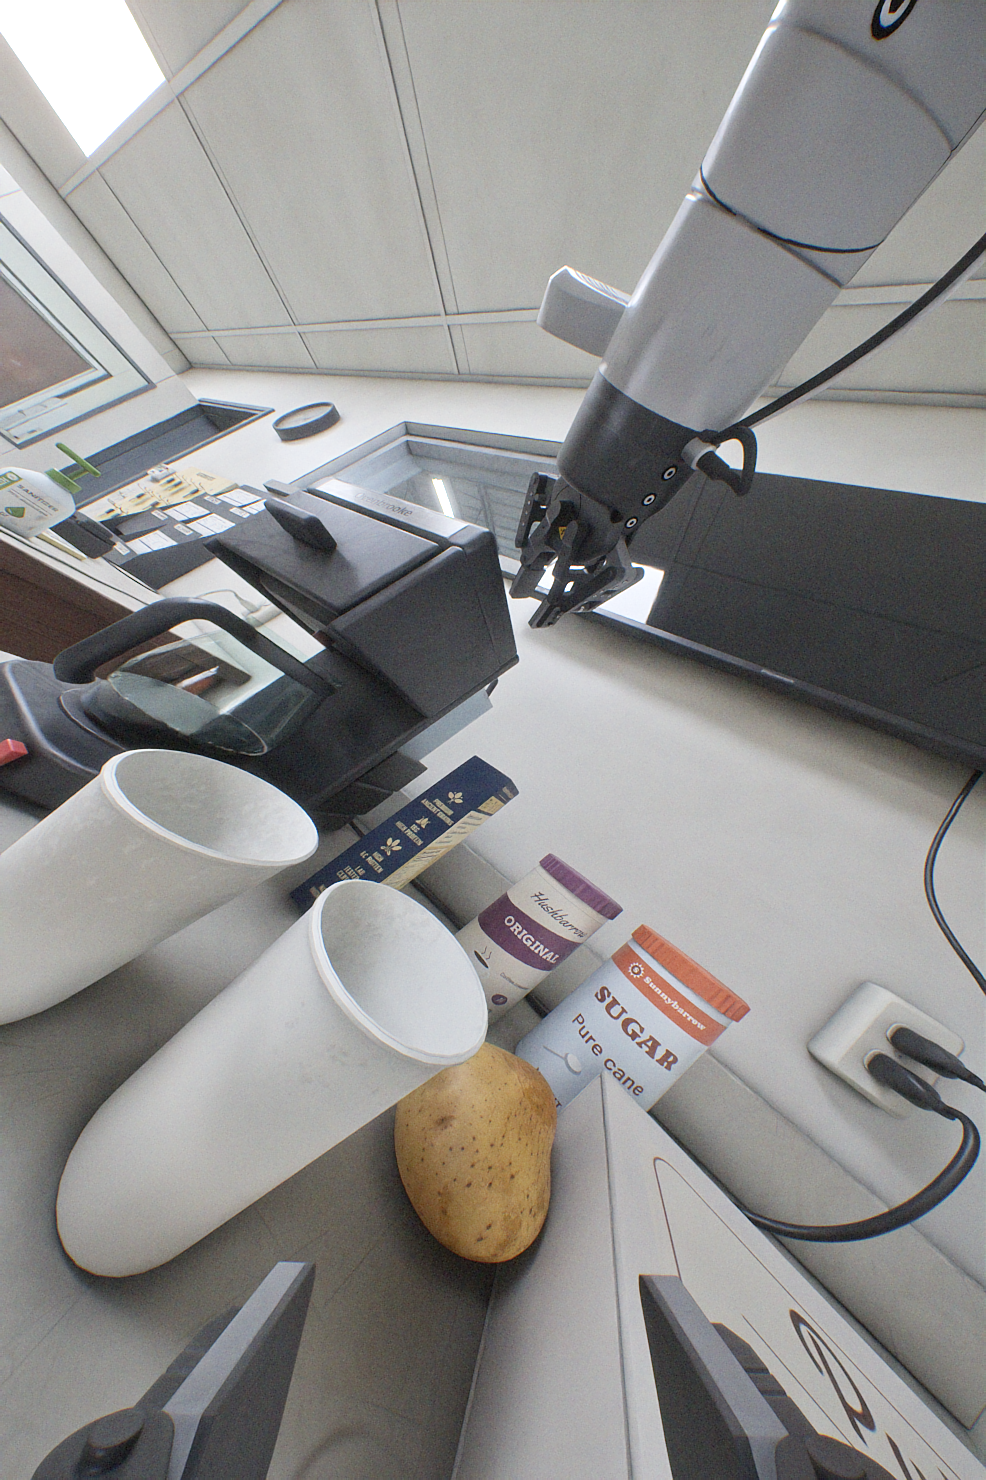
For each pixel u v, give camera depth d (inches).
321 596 8.44
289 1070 3.50
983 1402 9.36
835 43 3.33
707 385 5.50
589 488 7.29
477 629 11.51
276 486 48.14
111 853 3.97
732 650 19.58
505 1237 5.12
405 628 9.41
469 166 36.31
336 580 8.62
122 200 69.02
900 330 4.68
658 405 5.83
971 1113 12.17
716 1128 12.59
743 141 3.93
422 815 11.01
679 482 7.22
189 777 6.35
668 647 21.28
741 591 21.46
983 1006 13.32
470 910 17.63
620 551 8.39
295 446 56.95
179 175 57.12
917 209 24.72
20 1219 3.46
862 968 14.46
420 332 54.33
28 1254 3.34
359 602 8.43
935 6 3.07
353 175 42.94
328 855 14.63
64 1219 3.51
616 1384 3.40
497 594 10.77
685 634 20.72
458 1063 3.84
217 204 57.28
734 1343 2.14
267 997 3.92
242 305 72.85
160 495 52.34
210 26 39.57
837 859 16.41
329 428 57.97
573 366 45.55
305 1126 3.50
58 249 60.69
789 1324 5.15
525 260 39.77
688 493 27.05
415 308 51.73
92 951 4.31
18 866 4.04
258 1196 3.74
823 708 17.85
